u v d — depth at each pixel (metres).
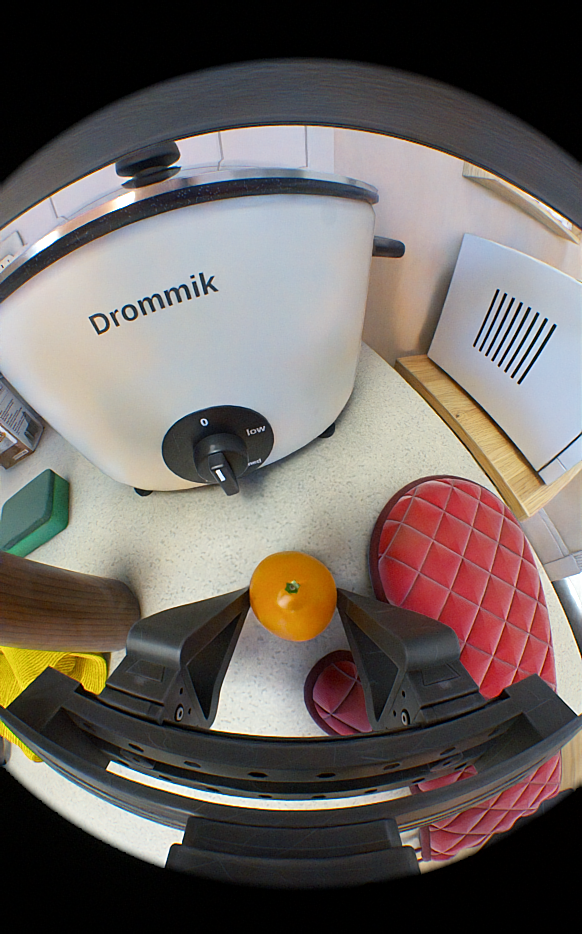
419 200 0.215
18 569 0.060
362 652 0.086
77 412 0.089
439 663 0.052
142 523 0.172
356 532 0.165
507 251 0.190
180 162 0.116
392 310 0.401
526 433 0.298
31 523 0.137
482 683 0.083
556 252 0.280
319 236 0.070
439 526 0.136
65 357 0.064
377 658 0.083
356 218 0.073
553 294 0.166
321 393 0.151
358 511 0.173
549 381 0.229
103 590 0.110
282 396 0.131
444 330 0.388
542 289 0.177
